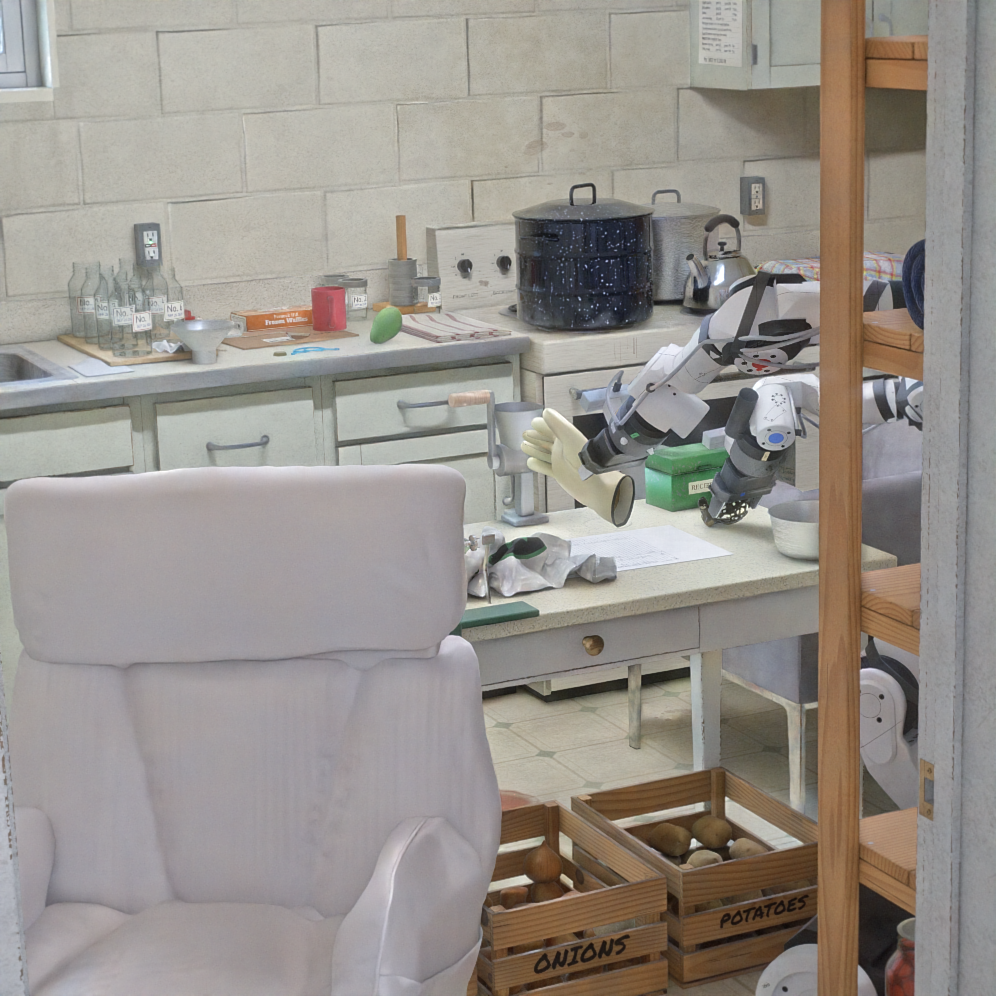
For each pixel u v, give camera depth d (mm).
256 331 5313
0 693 1681
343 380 5037
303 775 3008
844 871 2545
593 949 3764
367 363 5008
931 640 2207
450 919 2814
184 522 2979
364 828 2981
